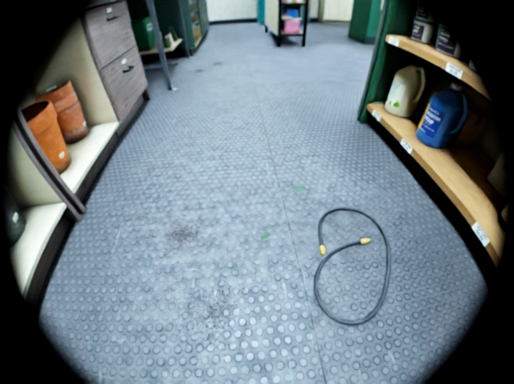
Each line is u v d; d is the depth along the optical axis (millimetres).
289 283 657
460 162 840
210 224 819
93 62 949
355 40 3248
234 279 671
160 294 640
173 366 508
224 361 518
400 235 758
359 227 790
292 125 1313
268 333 563
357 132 1246
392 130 1038
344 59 2374
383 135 1222
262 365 510
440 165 826
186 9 2264
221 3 4476
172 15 2288
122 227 817
